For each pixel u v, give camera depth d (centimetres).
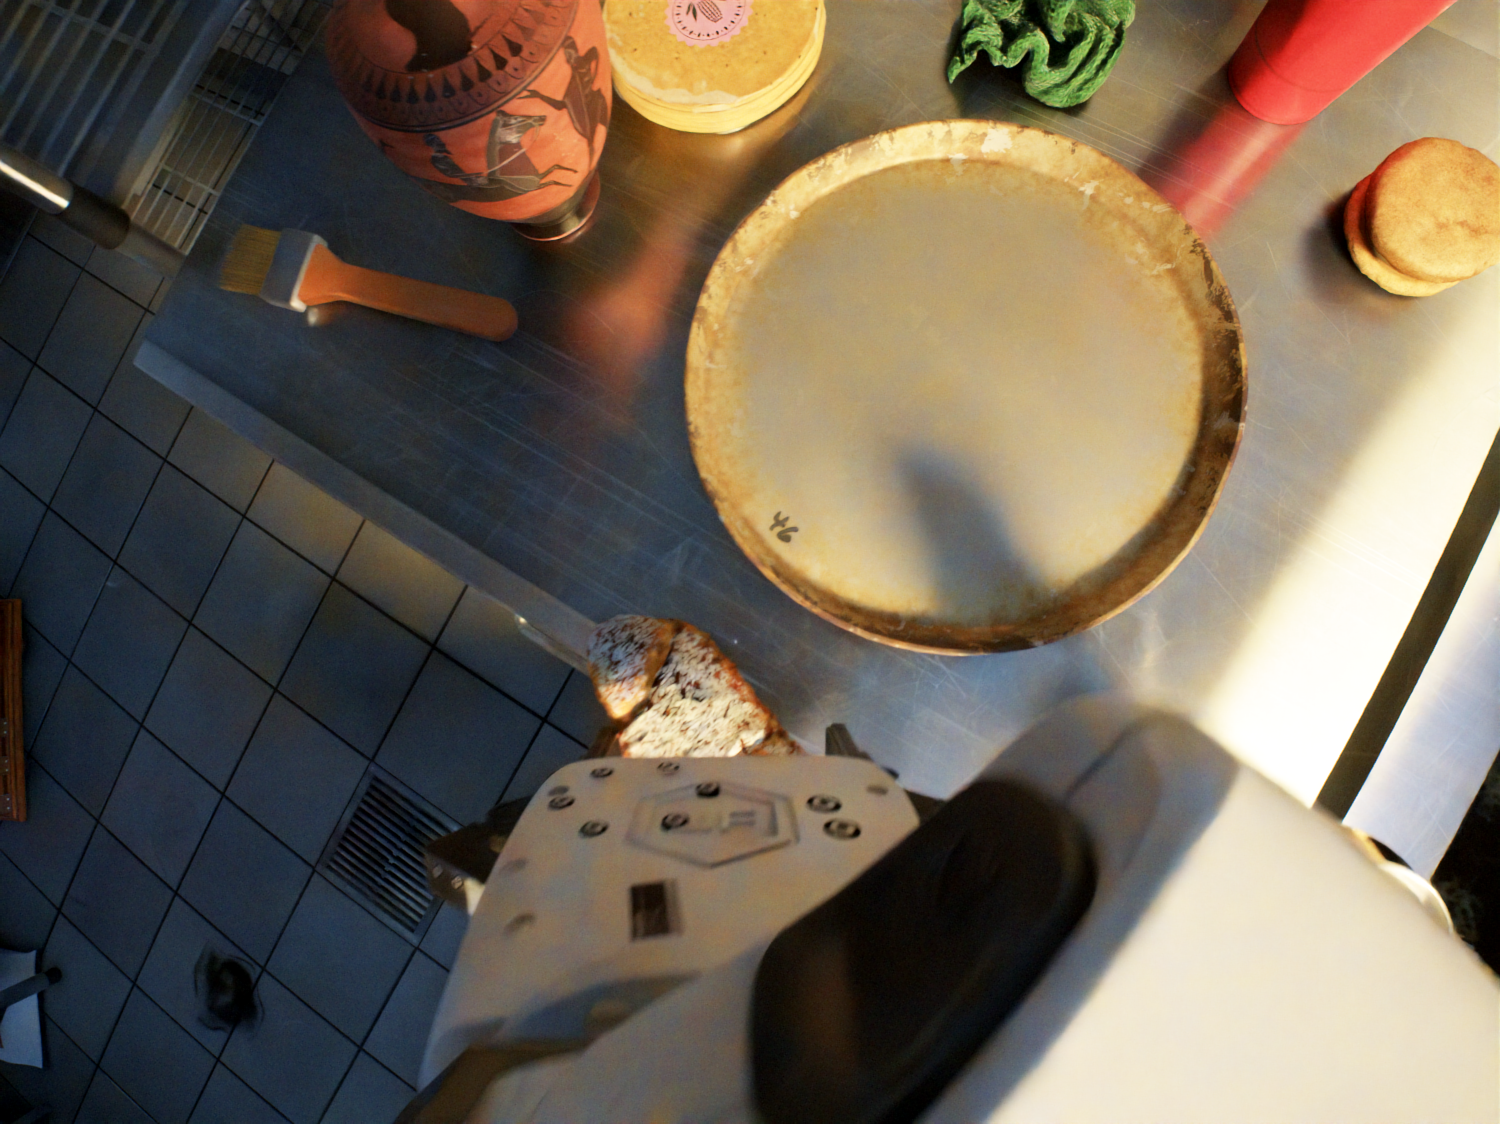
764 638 34.9
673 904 10.8
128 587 147.1
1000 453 33.4
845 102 36.4
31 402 156.6
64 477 152.8
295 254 39.6
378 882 132.8
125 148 41.5
